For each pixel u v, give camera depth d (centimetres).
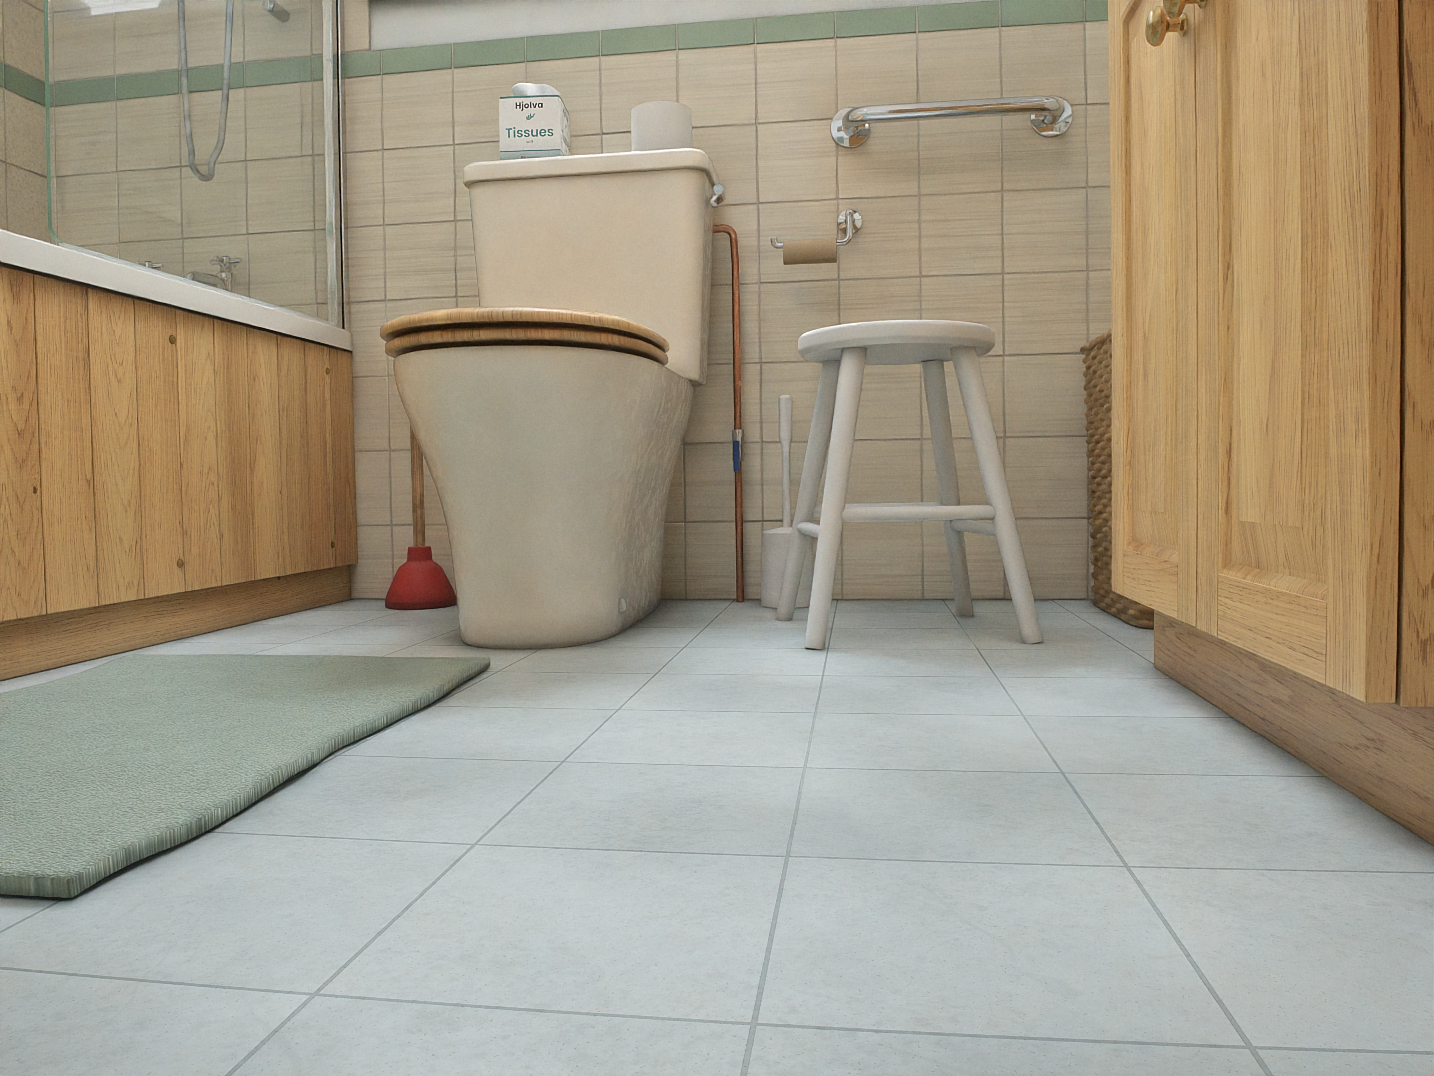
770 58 197.7
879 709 103.9
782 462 191.5
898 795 75.3
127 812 69.0
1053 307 192.4
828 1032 42.7
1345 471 63.1
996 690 112.1
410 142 208.9
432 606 195.8
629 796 76.1
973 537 196.5
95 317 139.5
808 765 83.7
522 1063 40.7
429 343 134.5
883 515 144.5
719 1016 44.2
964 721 98.0
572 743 92.1
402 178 209.5
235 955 50.4
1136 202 110.9
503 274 187.6
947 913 54.4
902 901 56.1
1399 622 60.5
